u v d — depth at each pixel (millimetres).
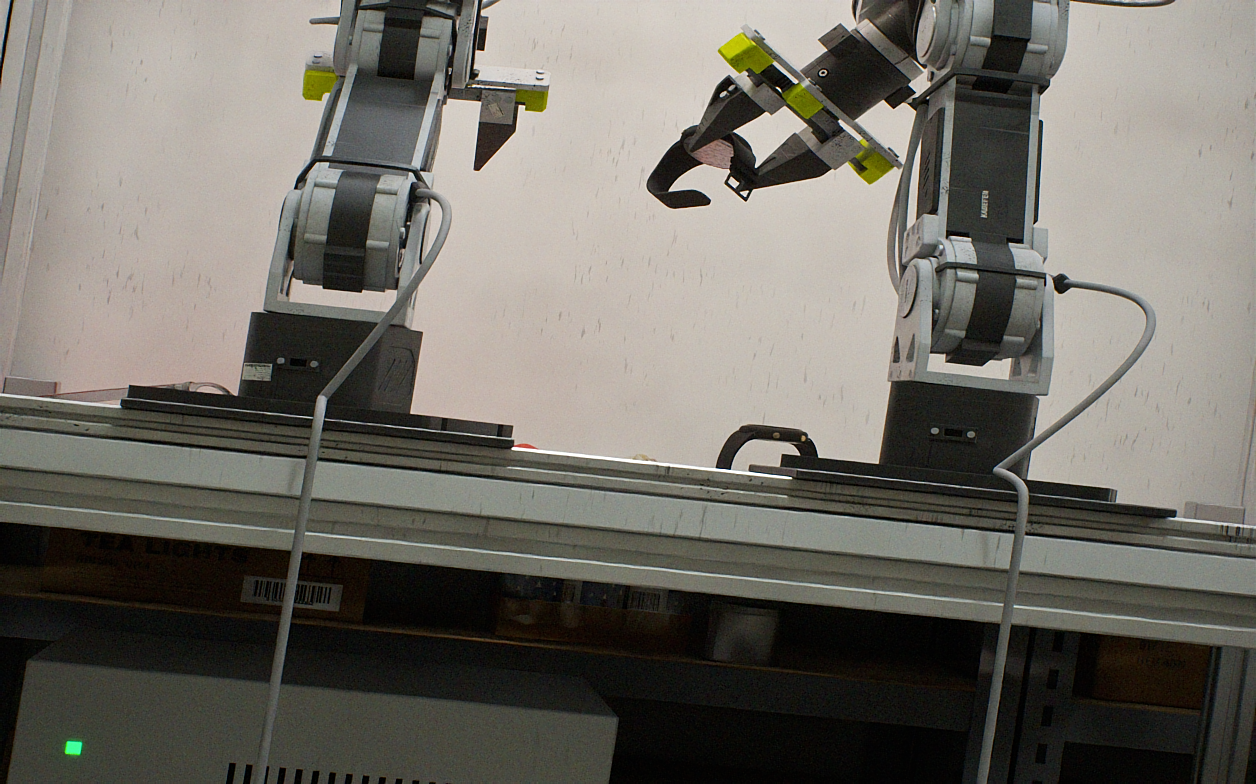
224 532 1600
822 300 2463
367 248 1668
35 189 2366
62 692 1822
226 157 2427
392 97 1790
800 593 1625
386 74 1812
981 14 1755
